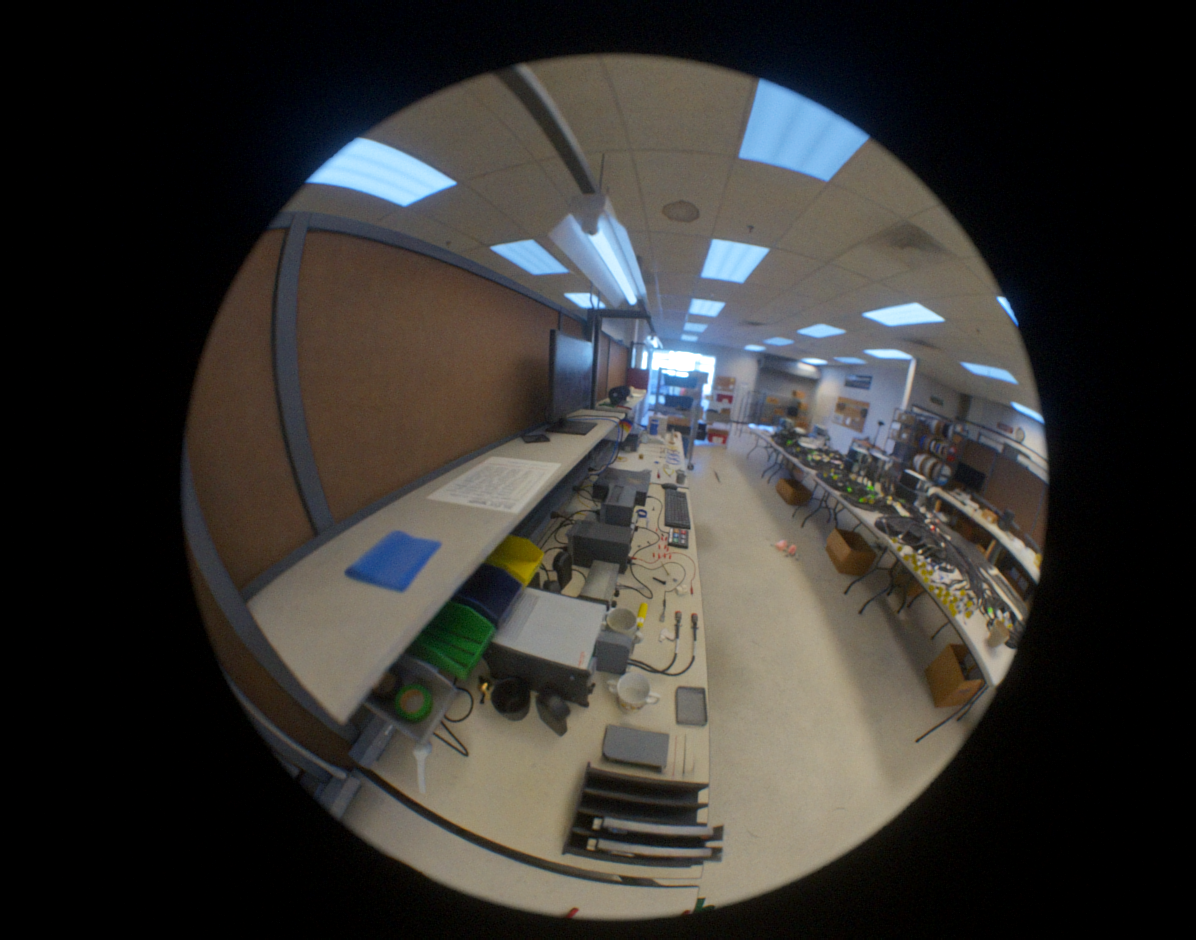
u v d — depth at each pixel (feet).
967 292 2.828
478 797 1.050
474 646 1.468
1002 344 3.190
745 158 2.802
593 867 0.721
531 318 2.970
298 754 0.443
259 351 0.556
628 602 2.898
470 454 2.313
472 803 0.999
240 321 0.385
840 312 9.813
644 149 3.105
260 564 0.685
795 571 7.812
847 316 9.940
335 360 1.000
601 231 1.321
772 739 3.390
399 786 0.920
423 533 1.294
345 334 1.010
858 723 3.226
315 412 0.958
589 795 1.139
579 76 1.197
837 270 6.139
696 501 12.111
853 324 10.748
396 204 3.760
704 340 30.059
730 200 4.418
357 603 0.806
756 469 17.261
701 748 1.510
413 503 1.560
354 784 0.651
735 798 2.544
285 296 0.571
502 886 0.466
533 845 0.821
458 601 1.588
